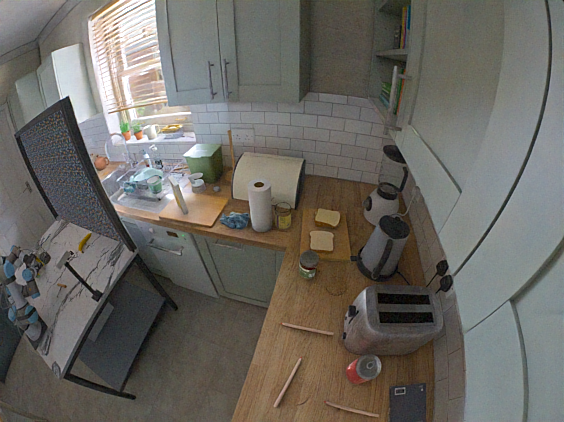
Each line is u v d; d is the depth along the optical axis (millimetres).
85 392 880
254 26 608
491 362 89
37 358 898
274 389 498
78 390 867
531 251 82
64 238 1145
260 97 798
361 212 1065
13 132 993
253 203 872
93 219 1068
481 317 125
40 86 886
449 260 207
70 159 752
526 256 87
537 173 78
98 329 1124
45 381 770
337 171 1282
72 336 647
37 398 582
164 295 1408
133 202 1185
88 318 741
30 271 603
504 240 117
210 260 1235
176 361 1258
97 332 1110
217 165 1258
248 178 1097
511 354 71
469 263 166
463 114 193
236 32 634
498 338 93
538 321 59
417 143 344
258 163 1109
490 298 120
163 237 1187
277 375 531
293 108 1095
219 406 1042
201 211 1062
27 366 767
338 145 1171
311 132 1163
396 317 498
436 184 265
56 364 507
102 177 1480
